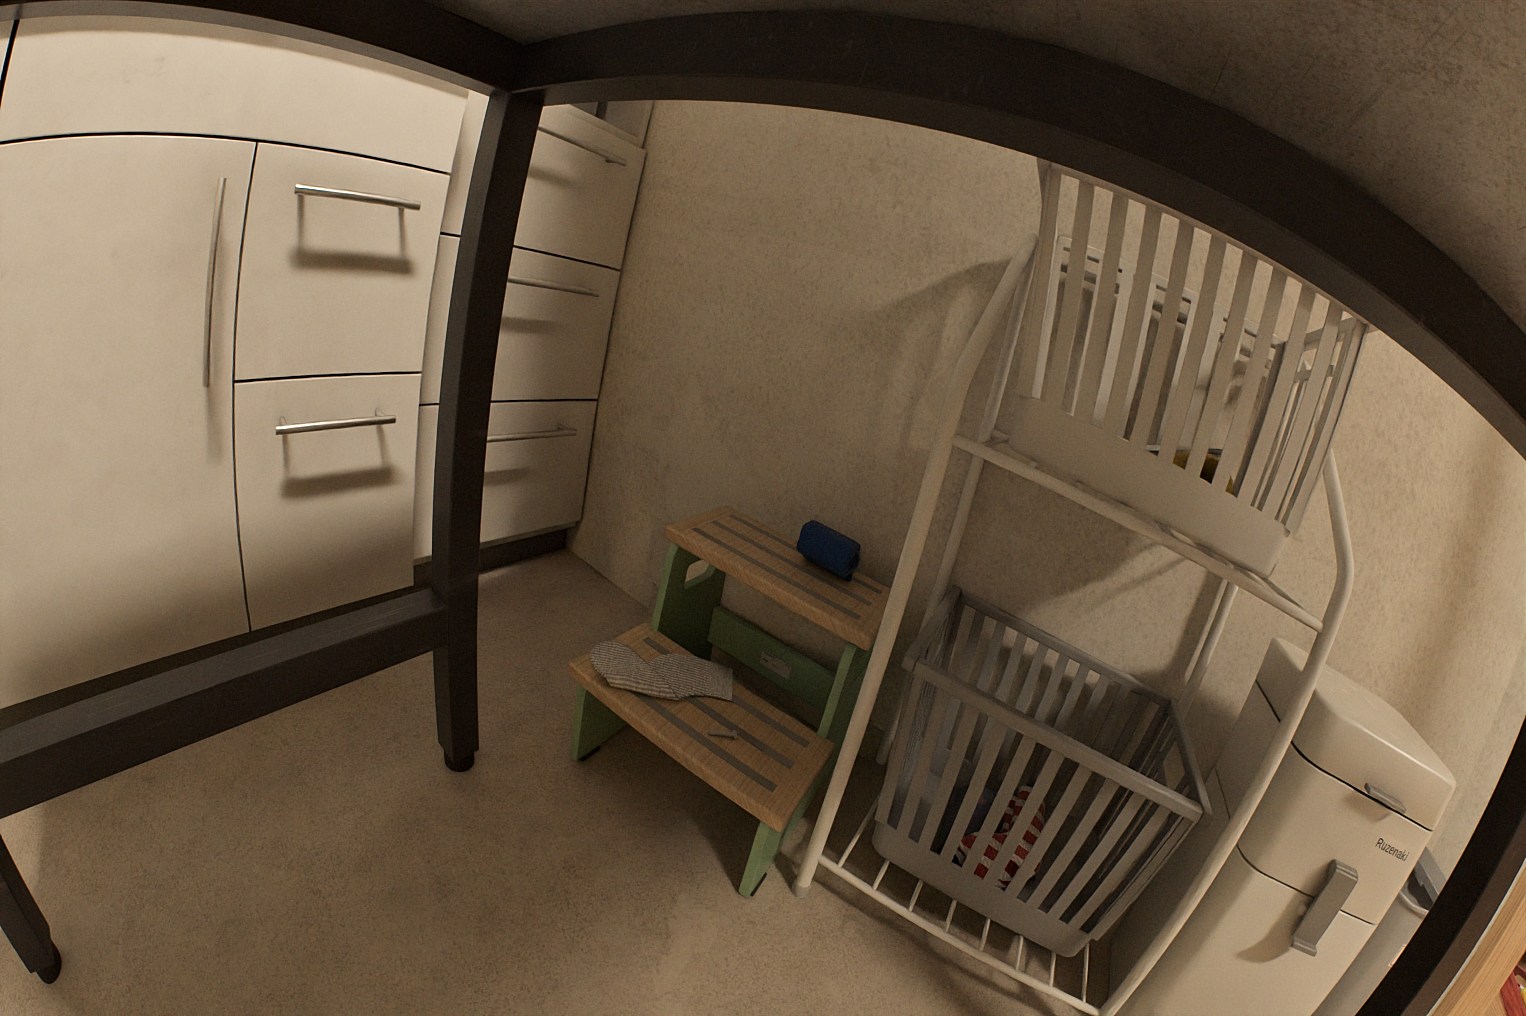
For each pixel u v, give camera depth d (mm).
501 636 892
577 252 958
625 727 818
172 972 190
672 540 807
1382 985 179
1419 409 431
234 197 354
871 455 874
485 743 678
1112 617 719
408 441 698
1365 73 97
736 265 950
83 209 168
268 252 420
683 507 1068
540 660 880
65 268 166
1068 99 225
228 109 302
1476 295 119
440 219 628
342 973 327
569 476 1134
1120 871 484
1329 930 328
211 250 330
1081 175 421
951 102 255
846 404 884
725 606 1047
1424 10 51
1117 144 218
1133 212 634
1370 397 480
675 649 797
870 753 926
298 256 460
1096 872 615
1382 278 156
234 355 427
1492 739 337
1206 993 410
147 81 189
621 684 671
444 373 494
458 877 491
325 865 407
